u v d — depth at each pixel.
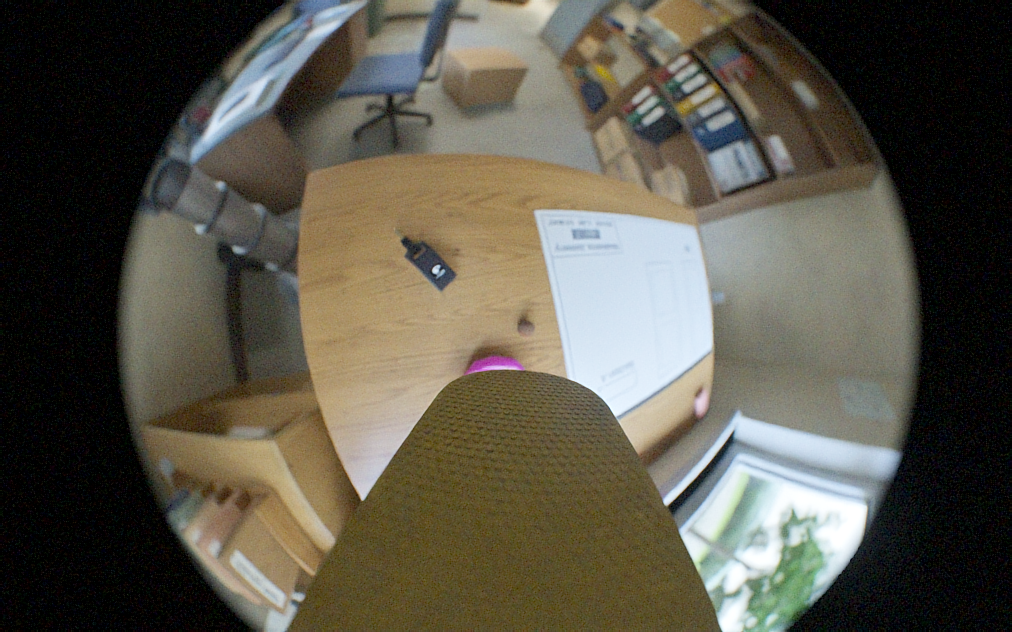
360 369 0.238
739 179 0.637
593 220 0.355
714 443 0.412
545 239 0.321
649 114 0.842
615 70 1.032
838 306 0.311
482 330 0.296
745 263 0.848
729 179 0.692
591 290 0.355
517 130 1.201
